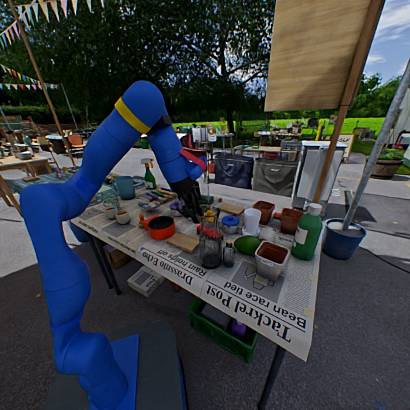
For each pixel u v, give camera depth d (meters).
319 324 1.089
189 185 0.442
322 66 0.999
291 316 0.440
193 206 0.485
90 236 1.132
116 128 0.338
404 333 1.033
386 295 1.254
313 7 0.927
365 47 0.867
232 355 0.957
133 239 0.743
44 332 1.084
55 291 0.394
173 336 0.778
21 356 0.975
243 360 0.920
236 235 0.752
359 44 0.873
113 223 0.864
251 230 0.727
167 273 0.605
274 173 2.793
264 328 0.438
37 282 1.428
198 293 0.538
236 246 0.636
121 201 1.101
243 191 3.109
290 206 2.543
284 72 1.102
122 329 0.809
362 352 0.955
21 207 0.359
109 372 0.518
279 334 0.420
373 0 0.797
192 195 0.475
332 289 1.307
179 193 0.449
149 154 6.787
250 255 0.640
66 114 13.889
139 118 0.331
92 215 0.944
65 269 0.396
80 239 1.862
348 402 0.790
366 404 0.783
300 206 2.299
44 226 0.363
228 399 0.807
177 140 0.393
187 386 0.850
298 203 2.292
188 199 0.469
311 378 0.865
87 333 0.493
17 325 1.126
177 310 1.190
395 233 1.905
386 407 0.774
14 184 1.499
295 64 1.058
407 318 1.109
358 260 1.563
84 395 0.616
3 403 0.812
